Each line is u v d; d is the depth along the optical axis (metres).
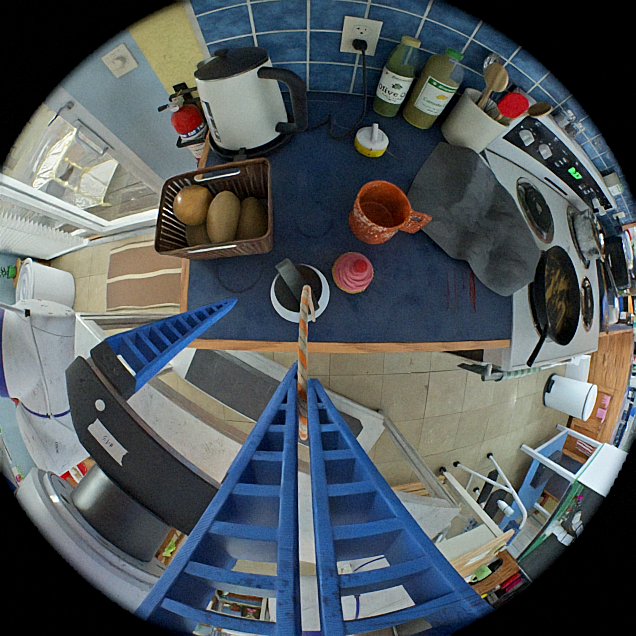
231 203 0.313
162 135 0.489
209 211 0.319
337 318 0.410
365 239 0.392
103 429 0.074
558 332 0.400
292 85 0.218
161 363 0.132
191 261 0.405
